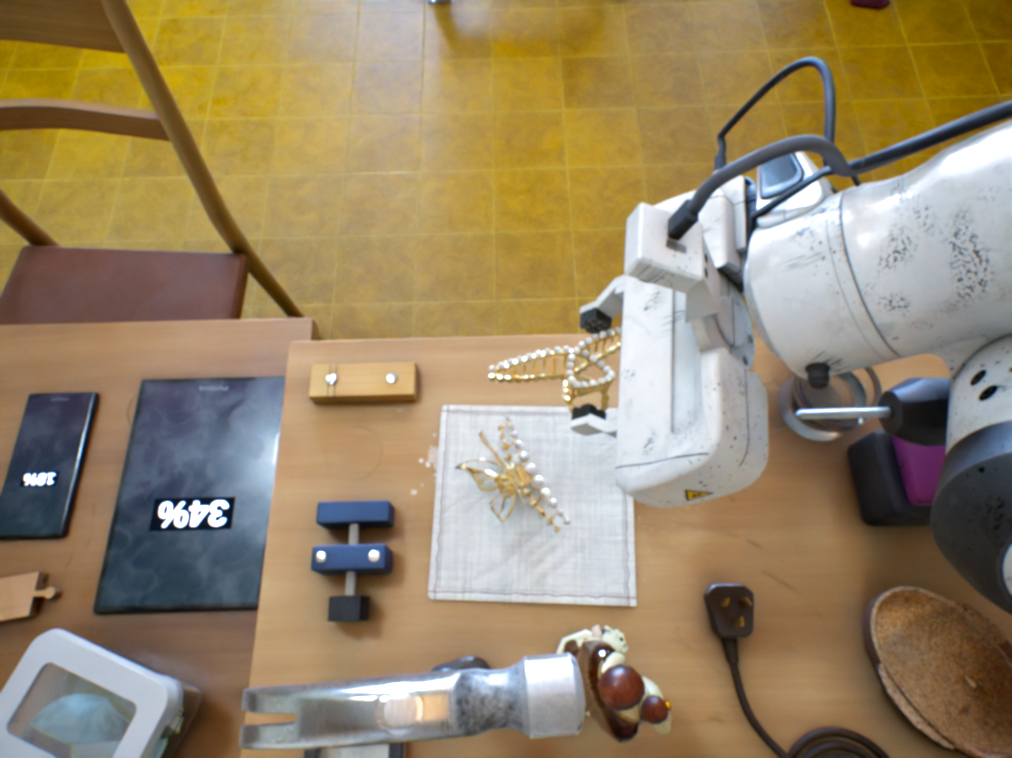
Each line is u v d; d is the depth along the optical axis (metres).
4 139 1.855
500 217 1.730
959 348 0.316
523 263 1.675
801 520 0.569
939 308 0.289
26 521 0.681
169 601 0.649
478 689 0.234
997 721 0.499
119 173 1.804
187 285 1.133
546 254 1.685
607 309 0.467
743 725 0.510
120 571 0.661
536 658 0.242
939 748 0.503
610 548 0.561
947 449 0.296
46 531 0.677
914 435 0.389
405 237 1.711
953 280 0.279
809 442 0.596
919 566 0.553
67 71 1.950
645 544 0.563
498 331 1.603
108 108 0.942
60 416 0.725
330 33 1.995
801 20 1.983
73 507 0.695
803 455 0.591
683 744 0.506
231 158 1.819
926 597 0.519
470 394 0.619
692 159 1.792
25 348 0.767
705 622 0.539
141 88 1.921
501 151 1.814
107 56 1.971
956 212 0.272
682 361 0.380
